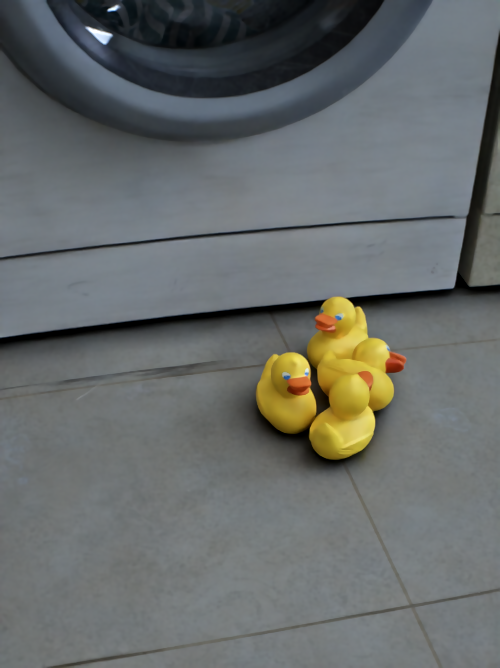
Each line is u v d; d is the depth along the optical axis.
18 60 1.103
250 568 1.149
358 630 1.100
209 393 1.341
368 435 1.258
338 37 1.176
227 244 1.367
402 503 1.229
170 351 1.395
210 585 1.130
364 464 1.269
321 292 1.454
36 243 1.292
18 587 1.113
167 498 1.213
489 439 1.313
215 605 1.112
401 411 1.339
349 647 1.085
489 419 1.339
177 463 1.252
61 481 1.222
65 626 1.082
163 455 1.260
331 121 1.283
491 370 1.409
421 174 1.365
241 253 1.381
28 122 1.184
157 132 1.190
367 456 1.279
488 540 1.197
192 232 1.340
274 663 1.066
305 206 1.356
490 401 1.364
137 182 1.273
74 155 1.228
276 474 1.249
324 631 1.097
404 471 1.265
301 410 1.267
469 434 1.317
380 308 1.489
